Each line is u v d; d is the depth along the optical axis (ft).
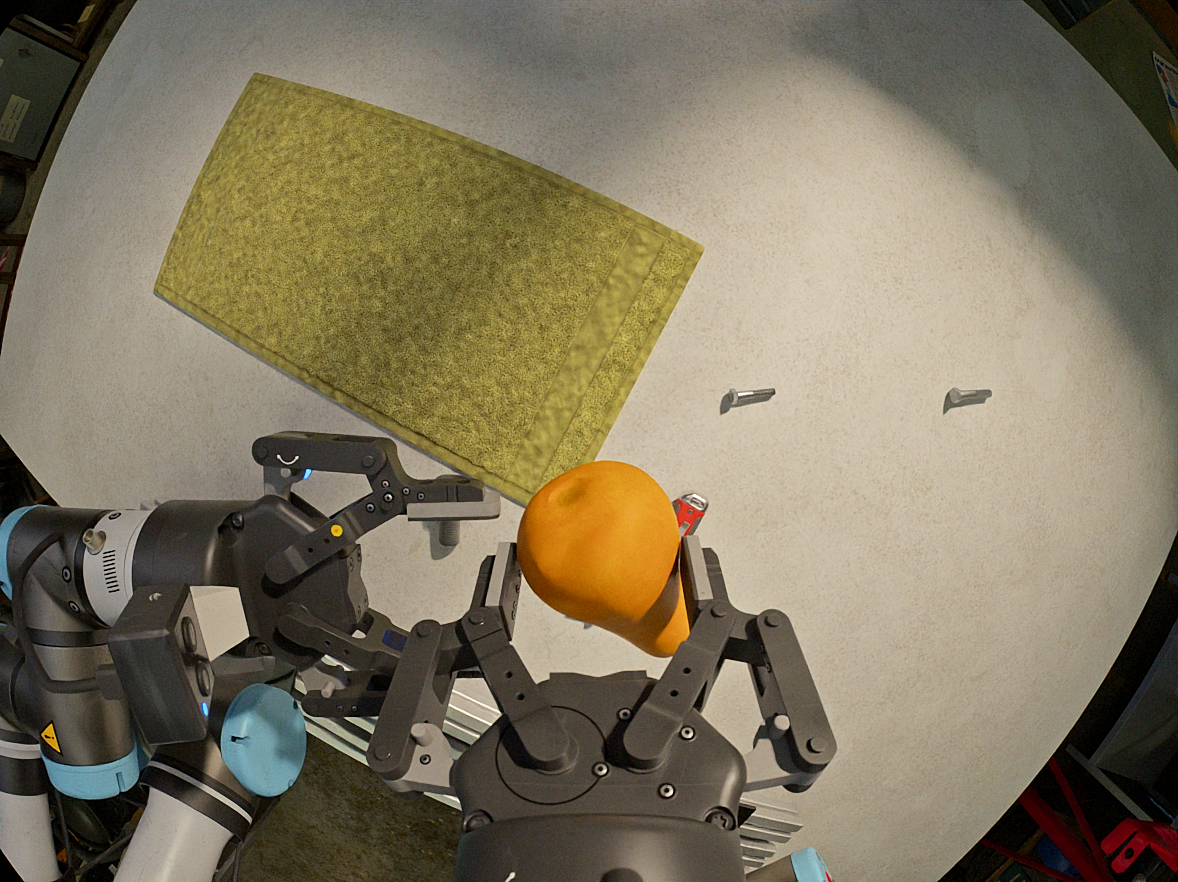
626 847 0.268
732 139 1.358
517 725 0.409
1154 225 1.295
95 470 1.563
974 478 1.485
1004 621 1.561
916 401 1.455
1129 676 4.747
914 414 1.461
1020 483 1.483
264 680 1.428
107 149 1.360
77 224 1.409
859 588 1.545
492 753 0.409
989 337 1.416
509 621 0.602
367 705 0.657
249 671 1.338
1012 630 1.566
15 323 1.476
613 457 1.501
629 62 1.328
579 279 1.419
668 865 0.261
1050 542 1.512
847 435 1.476
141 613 0.373
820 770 0.381
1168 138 1.358
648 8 1.293
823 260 1.404
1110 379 1.413
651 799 0.366
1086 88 1.223
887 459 1.483
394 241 1.411
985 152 1.318
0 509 4.799
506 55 1.330
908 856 1.760
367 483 1.531
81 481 1.574
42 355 1.497
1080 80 1.219
